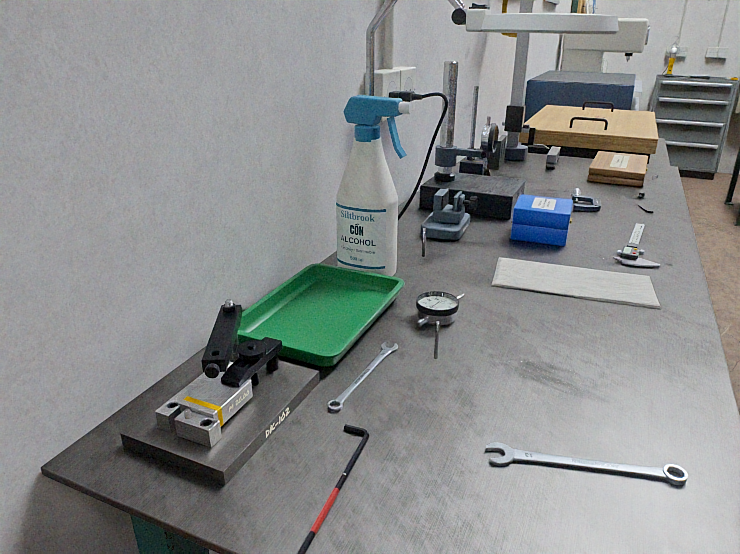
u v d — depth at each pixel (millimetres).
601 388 621
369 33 870
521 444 537
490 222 1143
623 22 3094
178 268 633
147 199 573
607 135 1754
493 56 1841
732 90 4577
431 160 1420
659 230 1106
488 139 1161
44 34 442
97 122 502
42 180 463
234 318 594
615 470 501
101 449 527
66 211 489
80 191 498
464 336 724
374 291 835
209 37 614
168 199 600
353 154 825
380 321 759
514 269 914
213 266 691
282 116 772
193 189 634
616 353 688
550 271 910
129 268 567
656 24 4937
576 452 527
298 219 861
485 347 699
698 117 4748
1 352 455
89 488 482
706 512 461
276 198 794
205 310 691
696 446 534
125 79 522
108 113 511
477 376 642
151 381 624
